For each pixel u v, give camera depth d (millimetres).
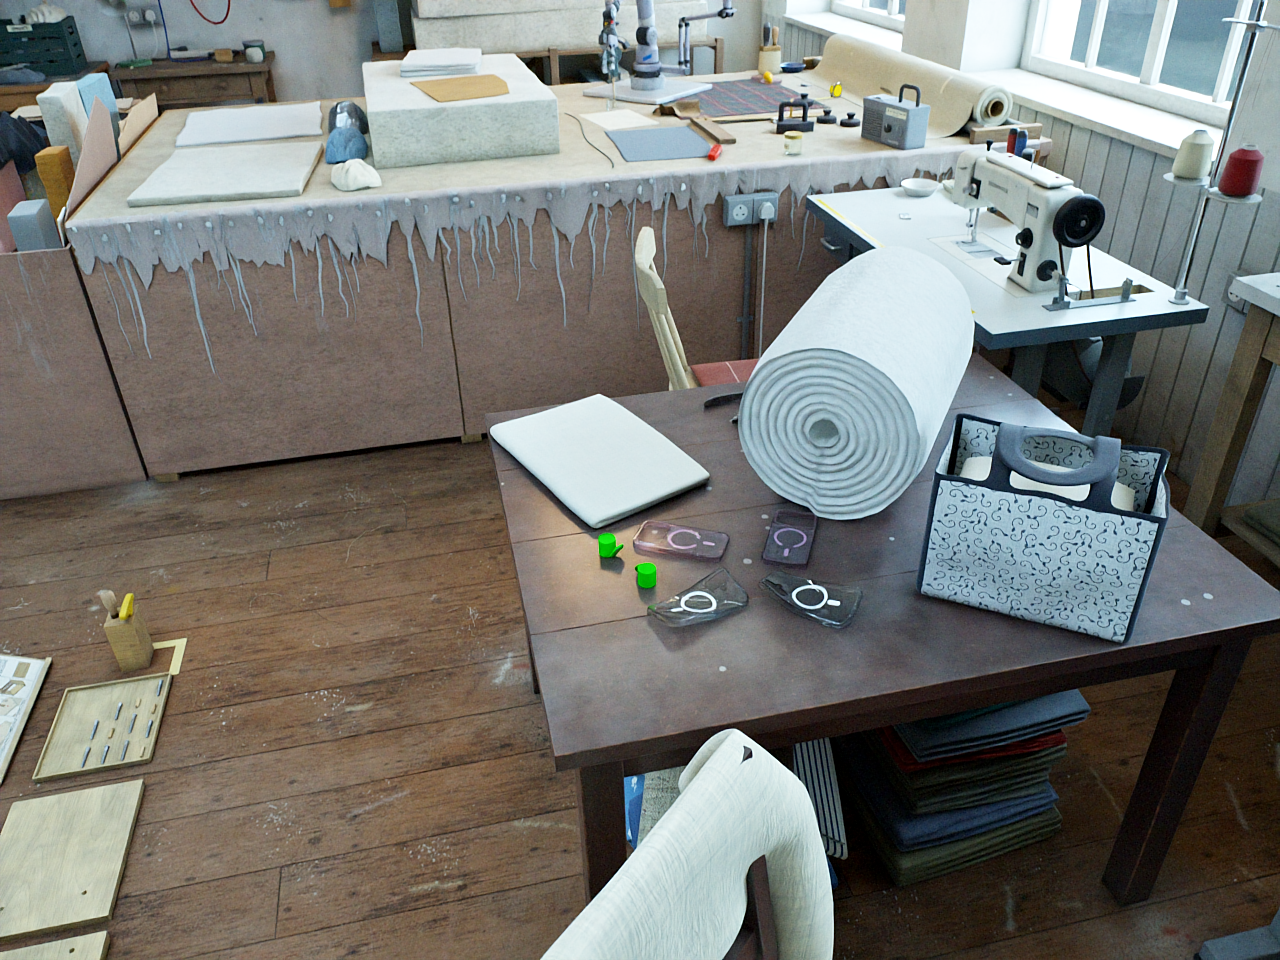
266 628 2619
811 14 5724
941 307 1784
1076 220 2278
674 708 1332
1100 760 2168
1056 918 1848
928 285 1813
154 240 2857
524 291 3200
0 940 1853
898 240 2803
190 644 2572
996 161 2525
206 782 2177
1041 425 1972
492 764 2201
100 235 2815
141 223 2819
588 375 3408
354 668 2479
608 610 1512
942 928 1836
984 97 3343
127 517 3094
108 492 3224
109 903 1903
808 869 1151
